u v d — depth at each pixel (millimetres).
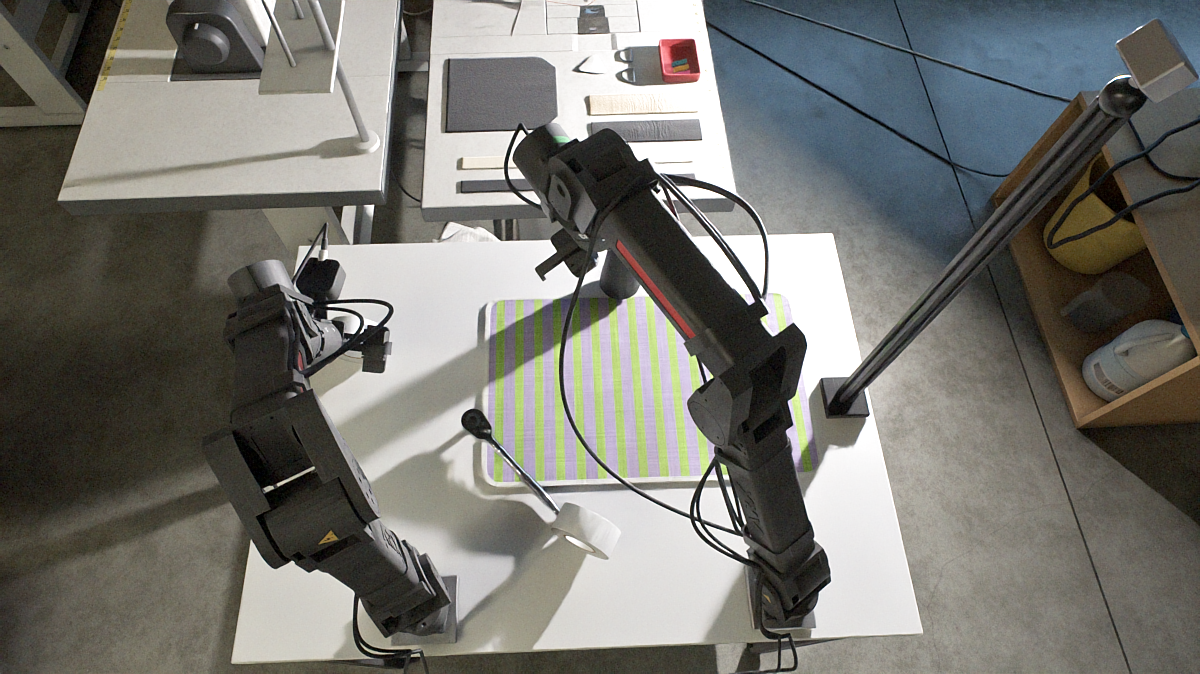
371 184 1203
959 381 1895
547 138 713
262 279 781
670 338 1056
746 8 2508
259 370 606
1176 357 1664
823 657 1594
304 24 1073
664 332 1060
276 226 1414
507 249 1122
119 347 1895
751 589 895
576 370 1031
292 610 885
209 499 1723
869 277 2032
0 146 2182
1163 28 460
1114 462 1805
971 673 1585
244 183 1199
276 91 1015
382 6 1391
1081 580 1677
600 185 623
